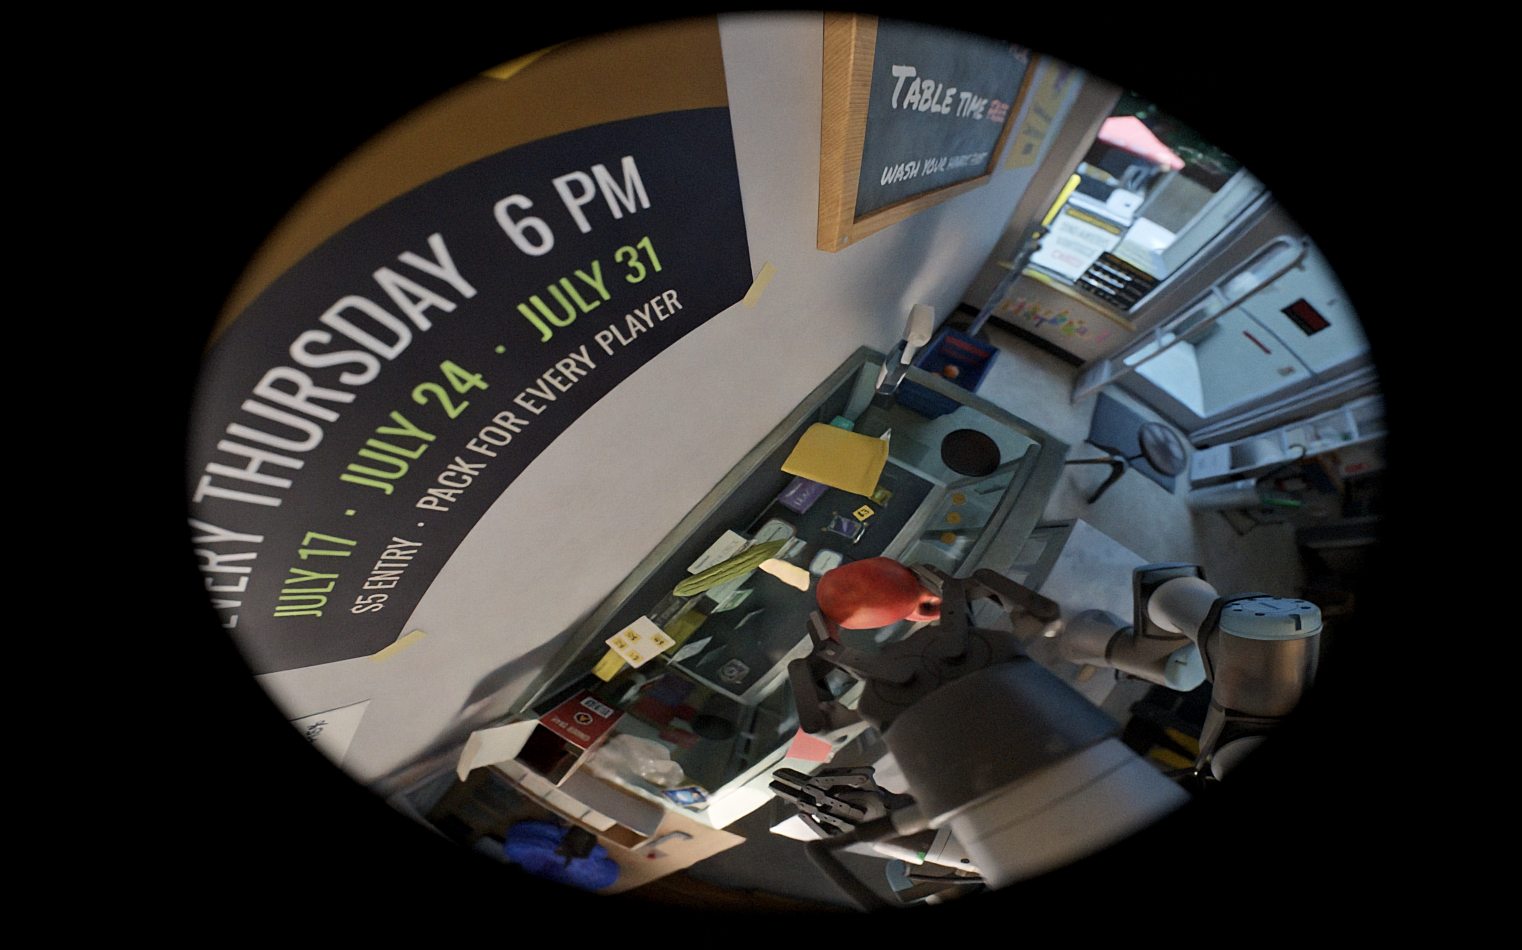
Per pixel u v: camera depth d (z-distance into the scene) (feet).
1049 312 4.809
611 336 0.495
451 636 0.544
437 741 0.582
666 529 1.487
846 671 0.473
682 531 1.543
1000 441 4.936
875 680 0.377
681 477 1.221
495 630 0.719
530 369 0.408
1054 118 1.040
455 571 0.491
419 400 0.281
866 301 1.405
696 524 1.557
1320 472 1.897
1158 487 4.471
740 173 0.372
